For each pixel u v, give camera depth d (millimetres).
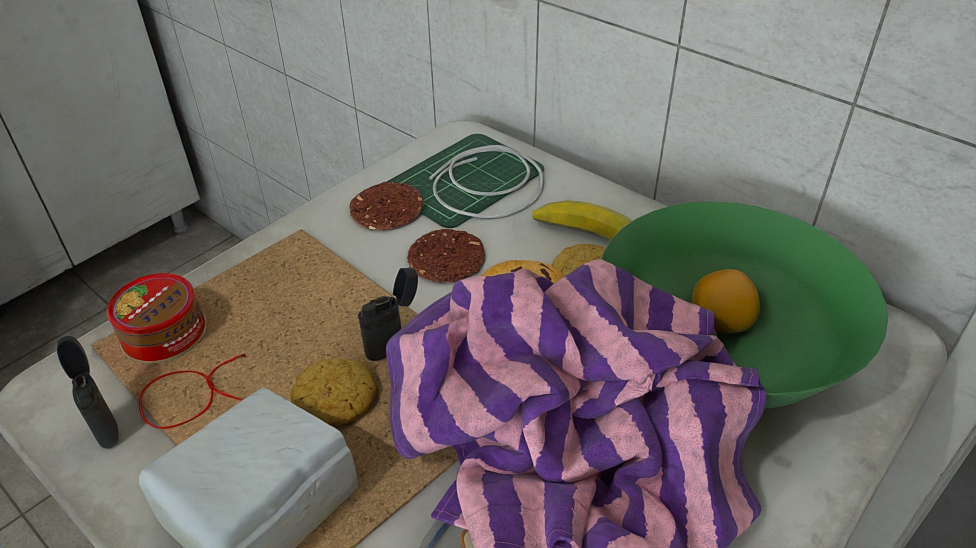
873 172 786
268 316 816
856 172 798
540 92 1042
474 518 575
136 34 1686
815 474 668
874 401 726
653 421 620
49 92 1599
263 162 1720
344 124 1414
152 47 1803
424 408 633
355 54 1280
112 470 680
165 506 571
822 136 803
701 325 720
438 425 621
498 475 630
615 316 654
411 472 671
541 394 604
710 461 591
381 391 739
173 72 1796
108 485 669
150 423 710
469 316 651
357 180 1006
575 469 604
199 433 624
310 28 1328
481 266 877
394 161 1038
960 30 666
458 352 671
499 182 994
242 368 762
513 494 591
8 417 725
